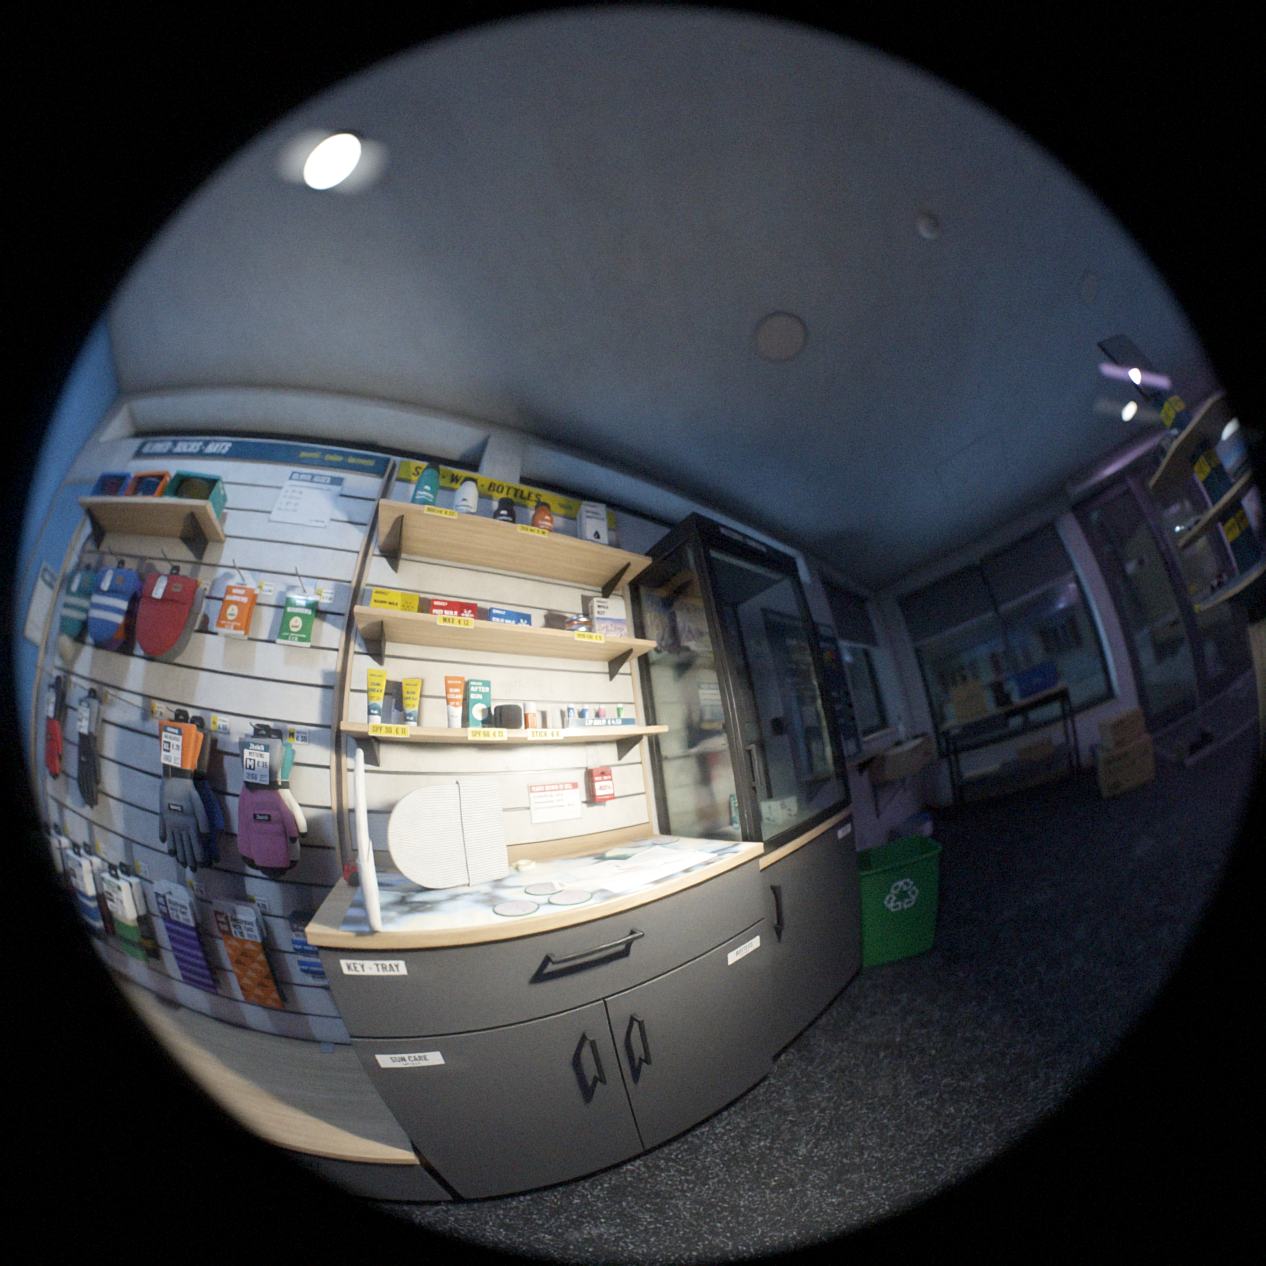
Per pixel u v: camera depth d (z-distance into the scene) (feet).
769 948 2.251
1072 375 2.196
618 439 5.015
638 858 2.529
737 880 2.203
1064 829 3.054
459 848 1.893
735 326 3.319
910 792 8.320
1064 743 5.151
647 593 4.638
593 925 1.570
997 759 7.218
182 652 1.264
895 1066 1.036
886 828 6.746
